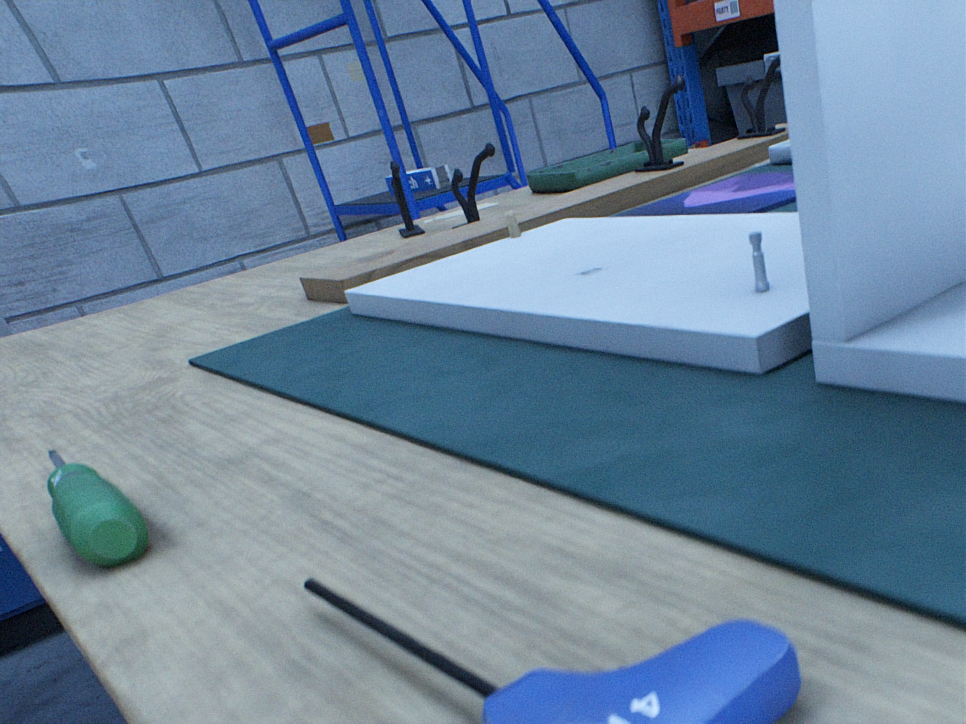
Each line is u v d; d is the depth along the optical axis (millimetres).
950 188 361
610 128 2759
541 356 482
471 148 3144
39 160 2462
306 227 2893
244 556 340
